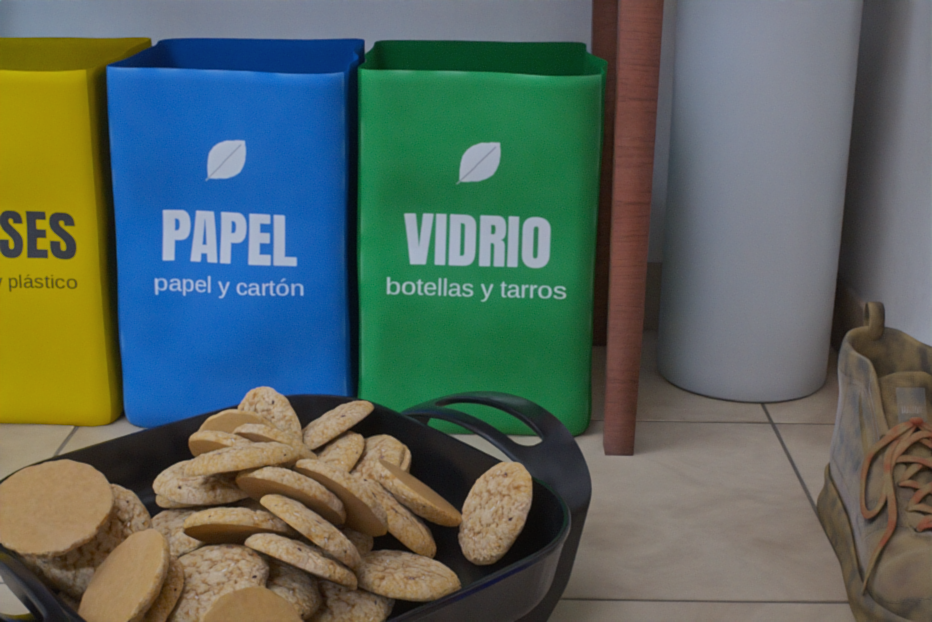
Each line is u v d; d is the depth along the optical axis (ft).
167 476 2.758
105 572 2.452
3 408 4.007
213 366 3.929
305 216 3.789
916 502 2.988
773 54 3.925
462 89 3.702
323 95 3.665
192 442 2.895
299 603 2.493
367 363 3.943
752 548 3.346
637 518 3.501
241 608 2.353
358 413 3.099
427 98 3.707
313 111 3.678
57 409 4.004
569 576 2.942
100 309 3.913
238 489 2.718
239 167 3.754
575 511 2.902
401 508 2.785
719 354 4.256
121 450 3.034
